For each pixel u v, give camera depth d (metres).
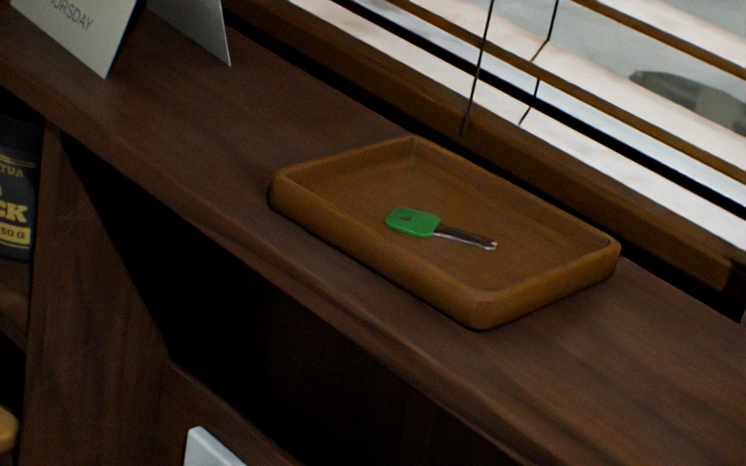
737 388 0.597
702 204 0.733
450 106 0.792
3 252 0.897
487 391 0.562
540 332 0.609
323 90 0.802
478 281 0.628
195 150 0.706
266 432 0.836
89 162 0.775
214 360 0.915
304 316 0.860
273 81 0.801
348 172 0.694
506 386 0.567
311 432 0.877
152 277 0.846
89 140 0.720
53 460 0.858
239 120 0.746
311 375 0.866
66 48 0.790
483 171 0.699
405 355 0.584
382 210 0.672
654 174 0.756
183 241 0.850
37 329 0.812
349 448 0.854
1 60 0.766
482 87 0.823
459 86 0.818
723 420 0.573
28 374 0.830
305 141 0.738
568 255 0.665
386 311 0.602
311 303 0.620
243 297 0.899
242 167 0.698
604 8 0.709
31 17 0.817
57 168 0.763
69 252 0.794
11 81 0.763
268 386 0.899
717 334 0.634
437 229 0.661
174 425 0.890
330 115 0.773
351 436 0.851
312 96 0.792
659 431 0.558
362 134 0.758
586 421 0.555
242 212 0.657
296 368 0.875
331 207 0.637
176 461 0.896
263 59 0.827
